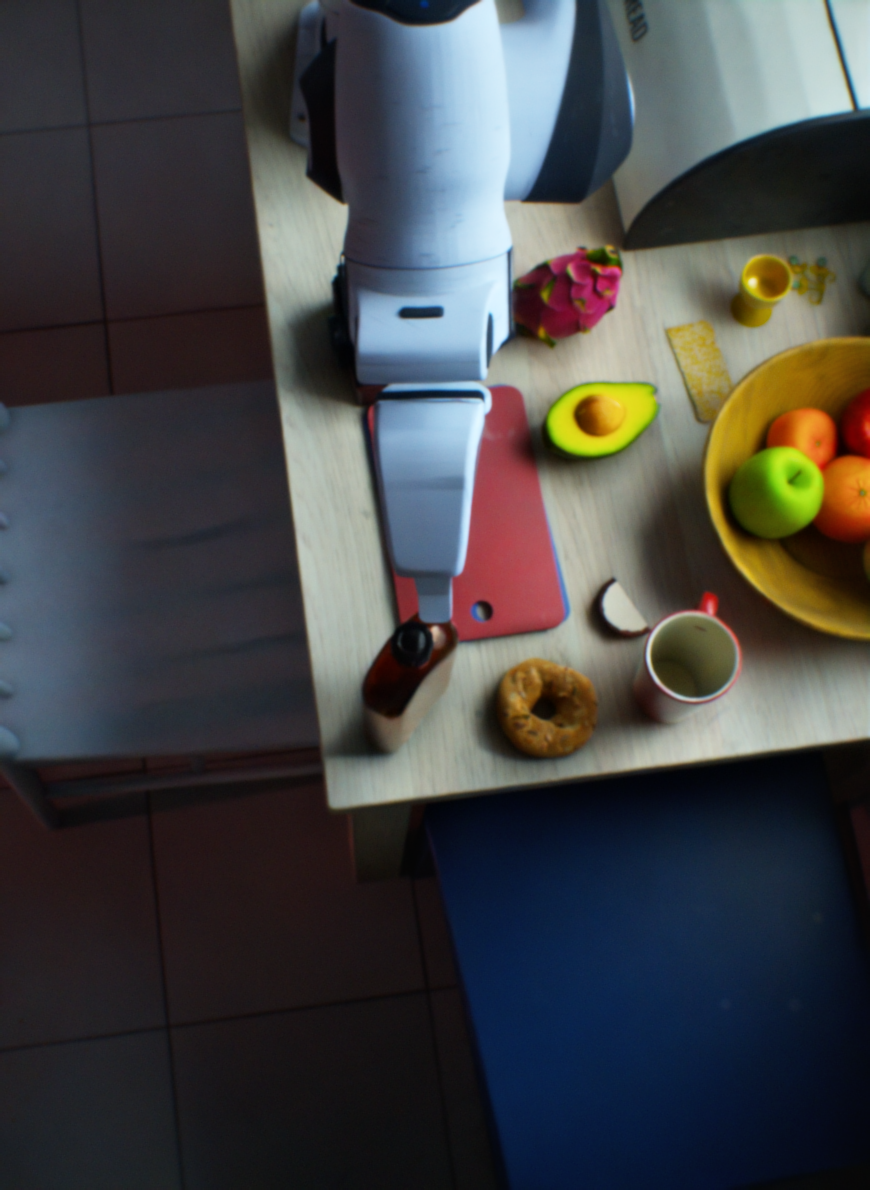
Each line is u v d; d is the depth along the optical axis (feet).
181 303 7.433
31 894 6.587
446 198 2.490
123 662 5.367
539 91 2.706
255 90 4.981
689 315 4.790
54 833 6.667
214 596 5.448
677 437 4.667
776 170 4.512
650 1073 5.016
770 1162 4.947
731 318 4.792
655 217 4.664
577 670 4.442
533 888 5.181
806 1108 4.999
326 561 4.516
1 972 6.488
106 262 7.485
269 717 5.325
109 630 5.399
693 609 4.310
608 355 4.741
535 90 2.705
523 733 4.297
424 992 6.521
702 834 5.252
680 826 5.258
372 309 2.531
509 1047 5.026
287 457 4.609
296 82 4.958
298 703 5.343
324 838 6.696
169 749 5.285
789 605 4.292
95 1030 6.432
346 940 6.571
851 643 4.492
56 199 7.579
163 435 5.623
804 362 4.507
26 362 7.316
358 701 4.395
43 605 5.419
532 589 4.483
